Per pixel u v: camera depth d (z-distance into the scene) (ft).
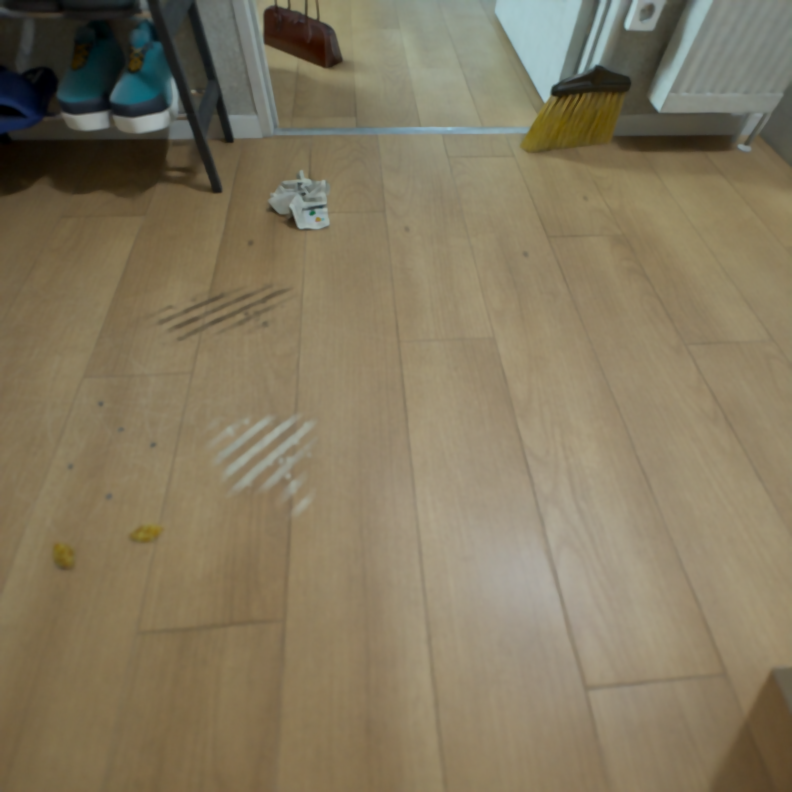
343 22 5.792
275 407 2.542
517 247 3.399
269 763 1.678
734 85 3.697
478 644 1.919
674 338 2.938
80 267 3.115
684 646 1.943
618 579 2.088
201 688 1.799
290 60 5.102
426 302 3.043
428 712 1.782
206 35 3.488
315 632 1.924
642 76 3.989
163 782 1.638
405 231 3.459
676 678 1.876
